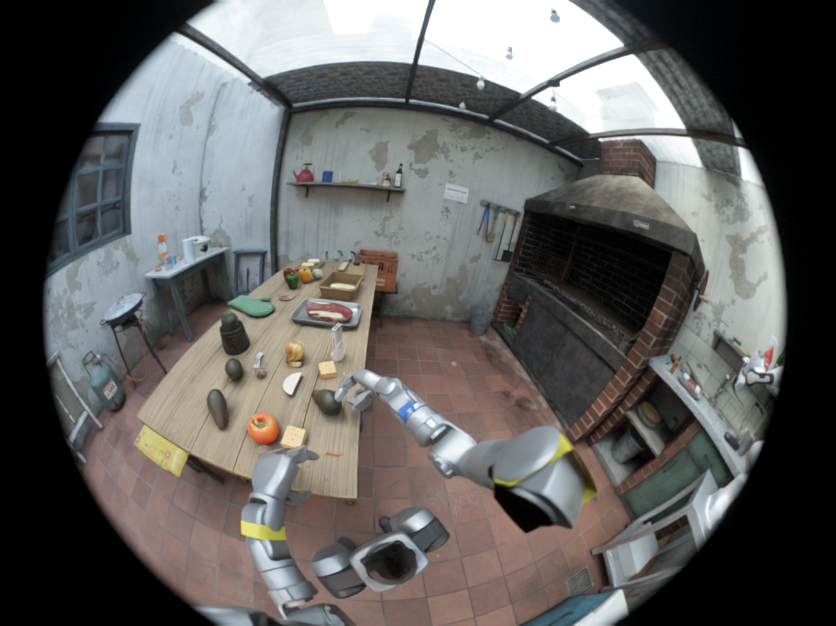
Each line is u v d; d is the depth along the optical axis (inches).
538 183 75.70
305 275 46.32
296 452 10.90
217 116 37.11
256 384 19.72
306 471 13.21
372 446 42.76
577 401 48.90
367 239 82.24
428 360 76.03
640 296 46.52
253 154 54.67
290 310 35.71
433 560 19.85
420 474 38.04
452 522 27.85
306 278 46.94
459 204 79.13
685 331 27.81
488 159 69.91
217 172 53.08
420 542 9.96
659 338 27.24
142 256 30.39
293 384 20.84
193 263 48.94
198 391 15.18
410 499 32.23
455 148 67.02
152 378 30.24
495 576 15.23
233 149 50.20
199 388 15.57
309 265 55.89
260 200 65.89
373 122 58.39
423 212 79.50
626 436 34.67
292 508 24.22
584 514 23.79
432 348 83.14
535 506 3.57
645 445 28.60
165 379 13.51
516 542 22.00
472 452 8.56
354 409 19.12
